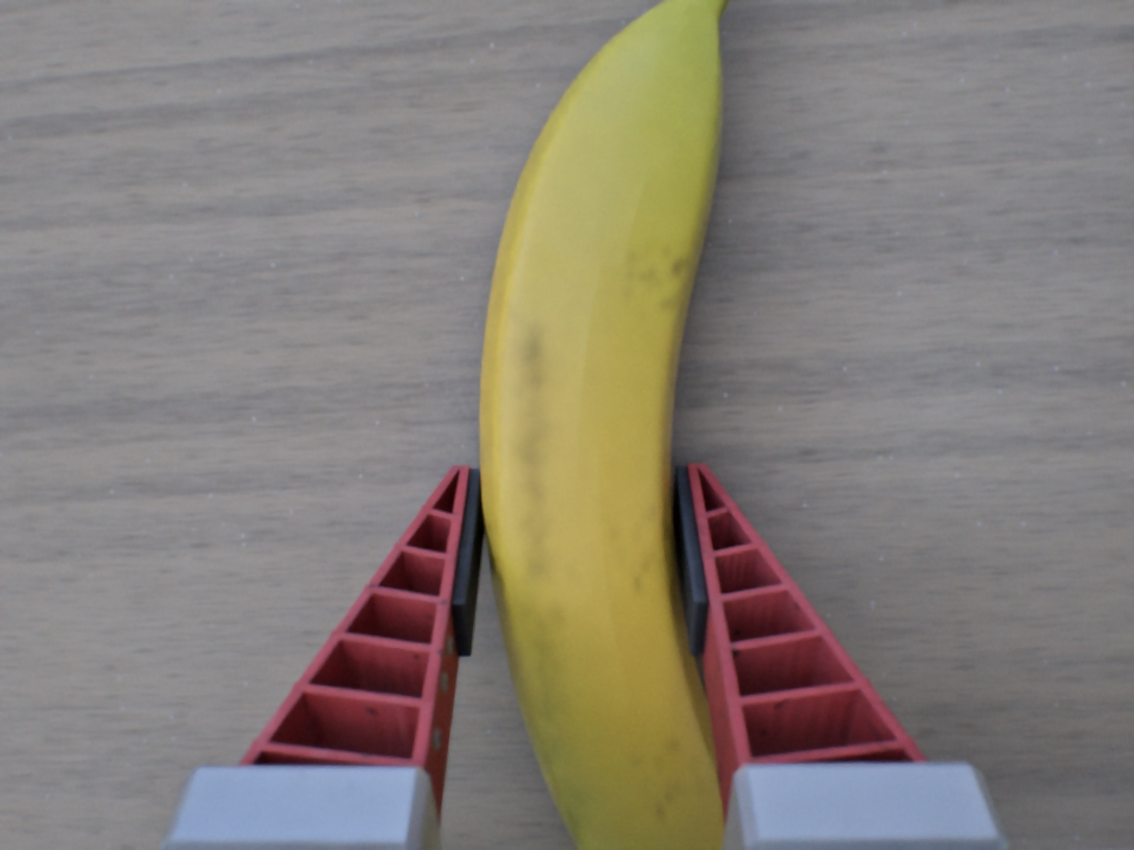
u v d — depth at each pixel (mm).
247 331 175
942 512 170
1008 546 170
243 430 177
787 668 132
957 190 165
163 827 185
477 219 170
